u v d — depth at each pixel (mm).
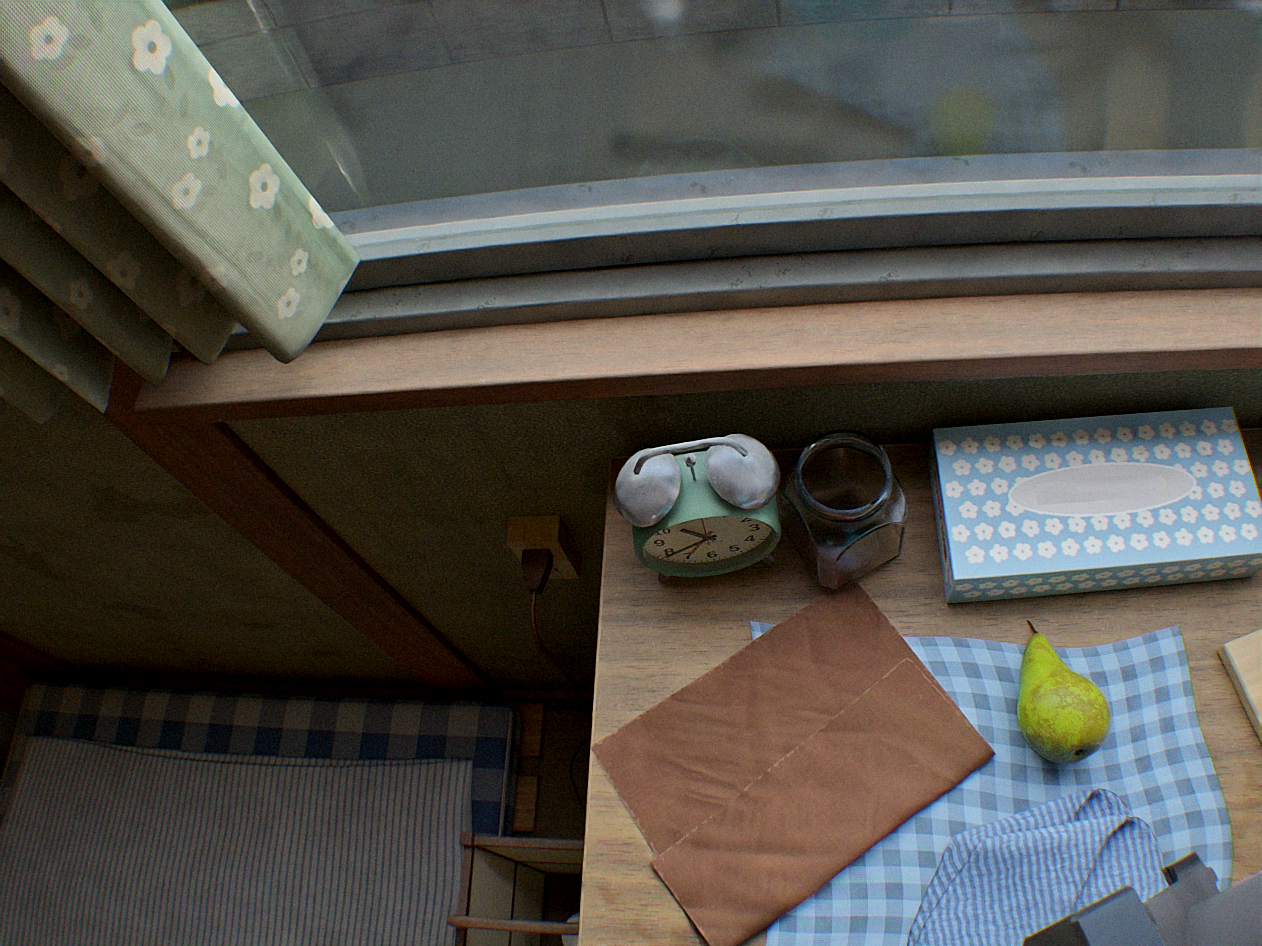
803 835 605
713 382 611
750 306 616
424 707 1381
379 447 810
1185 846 557
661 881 610
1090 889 549
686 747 650
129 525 991
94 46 388
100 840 1349
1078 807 570
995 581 630
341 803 1321
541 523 907
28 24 356
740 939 575
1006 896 555
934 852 588
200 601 1197
